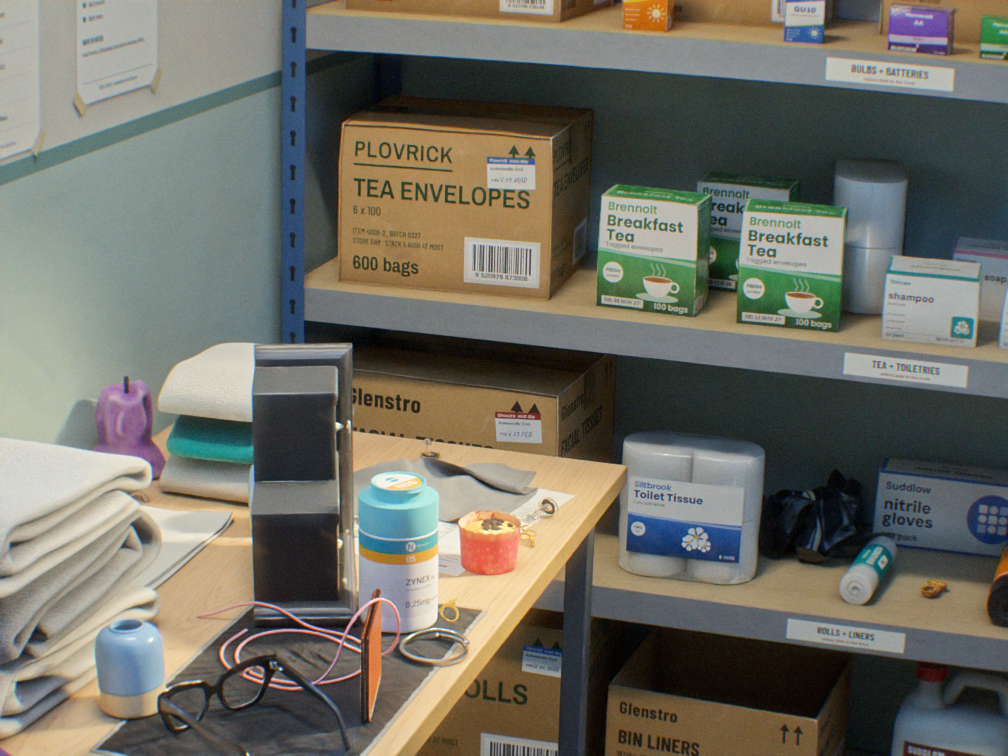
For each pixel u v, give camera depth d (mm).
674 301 2874
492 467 2516
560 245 2981
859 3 3027
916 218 3094
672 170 3187
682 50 2708
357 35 2836
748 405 3258
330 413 2112
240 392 2351
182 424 2400
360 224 2976
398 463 2432
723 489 2933
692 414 3290
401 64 3269
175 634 2028
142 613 2012
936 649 2838
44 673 1850
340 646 1883
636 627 3425
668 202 2838
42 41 2260
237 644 2009
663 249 2858
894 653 2858
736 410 3266
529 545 2295
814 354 2772
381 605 2038
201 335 2777
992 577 3029
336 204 3205
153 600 2033
